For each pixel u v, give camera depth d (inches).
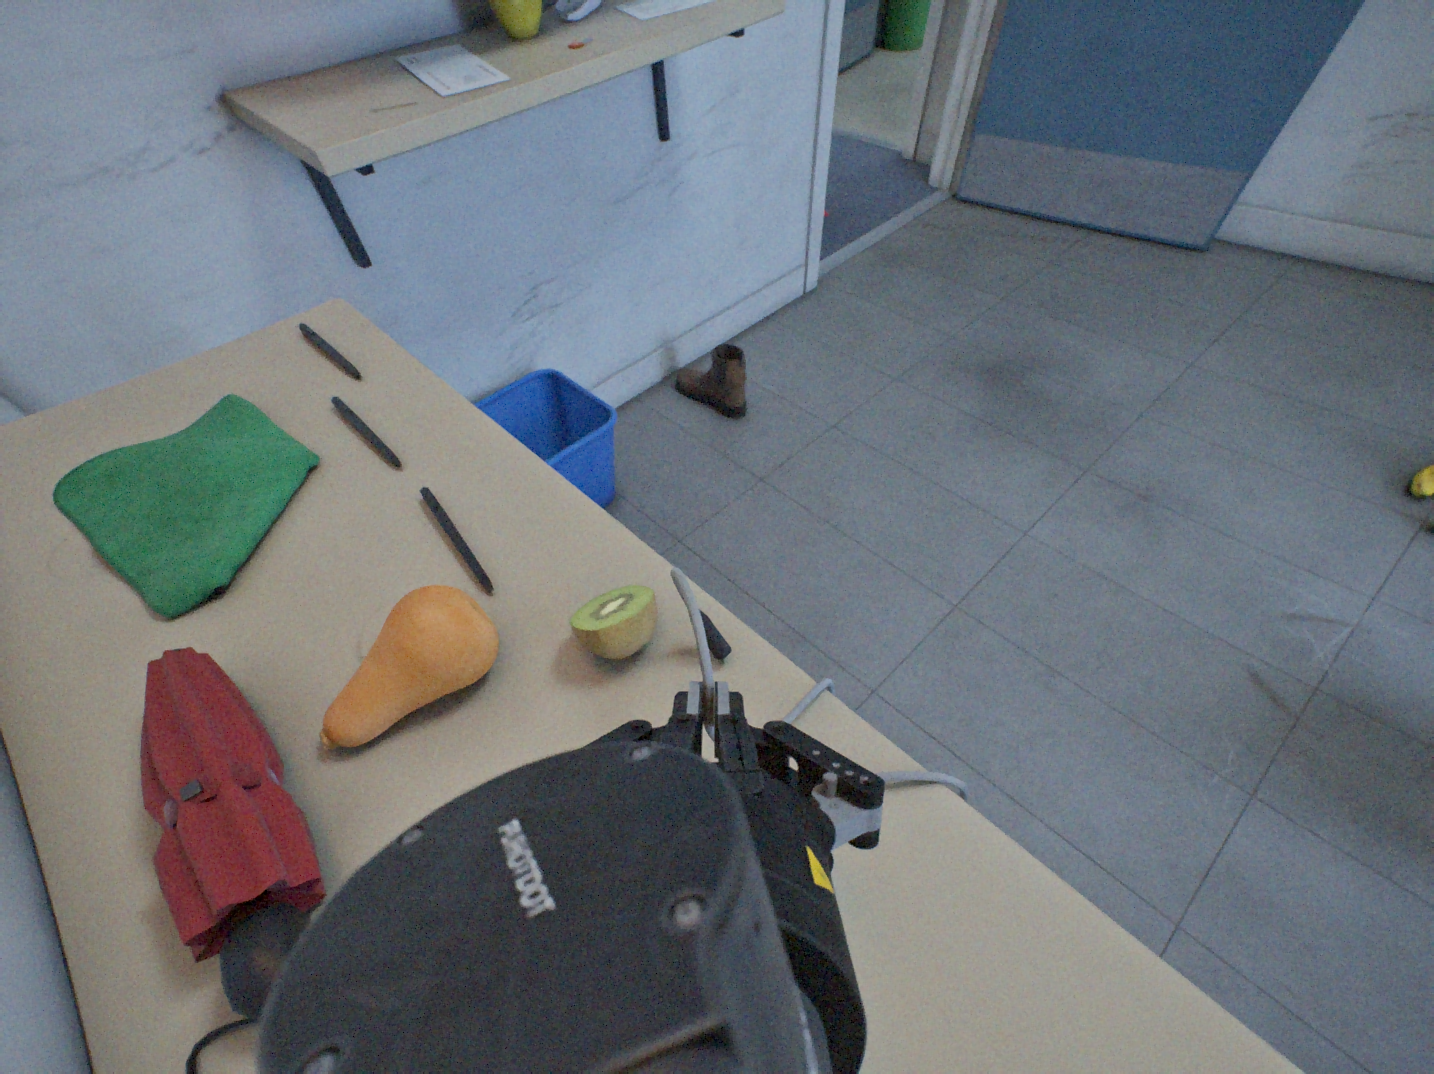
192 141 37.81
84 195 36.30
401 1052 2.22
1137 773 44.79
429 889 3.07
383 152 33.82
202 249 40.53
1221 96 75.32
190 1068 11.48
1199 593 53.40
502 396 59.45
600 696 15.55
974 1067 10.89
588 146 53.70
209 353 25.86
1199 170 80.02
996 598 54.30
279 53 38.29
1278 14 69.70
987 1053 10.99
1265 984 37.43
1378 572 53.63
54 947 13.17
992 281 84.40
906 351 76.29
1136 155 82.59
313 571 18.54
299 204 42.49
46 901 13.79
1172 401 67.94
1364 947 38.37
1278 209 81.31
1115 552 56.47
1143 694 48.30
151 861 13.82
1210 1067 10.80
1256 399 67.20
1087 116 83.11
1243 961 38.09
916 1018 11.32
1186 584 54.01
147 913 13.21
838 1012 5.25
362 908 3.07
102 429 23.13
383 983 2.55
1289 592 52.96
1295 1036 36.07
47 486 21.38
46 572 19.08
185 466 20.29
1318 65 70.20
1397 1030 36.18
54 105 34.14
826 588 55.99
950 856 12.89
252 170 40.10
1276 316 75.35
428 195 47.35
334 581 18.27
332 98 36.39
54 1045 11.81
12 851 14.01
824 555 58.23
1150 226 86.14
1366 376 68.02
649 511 62.86
